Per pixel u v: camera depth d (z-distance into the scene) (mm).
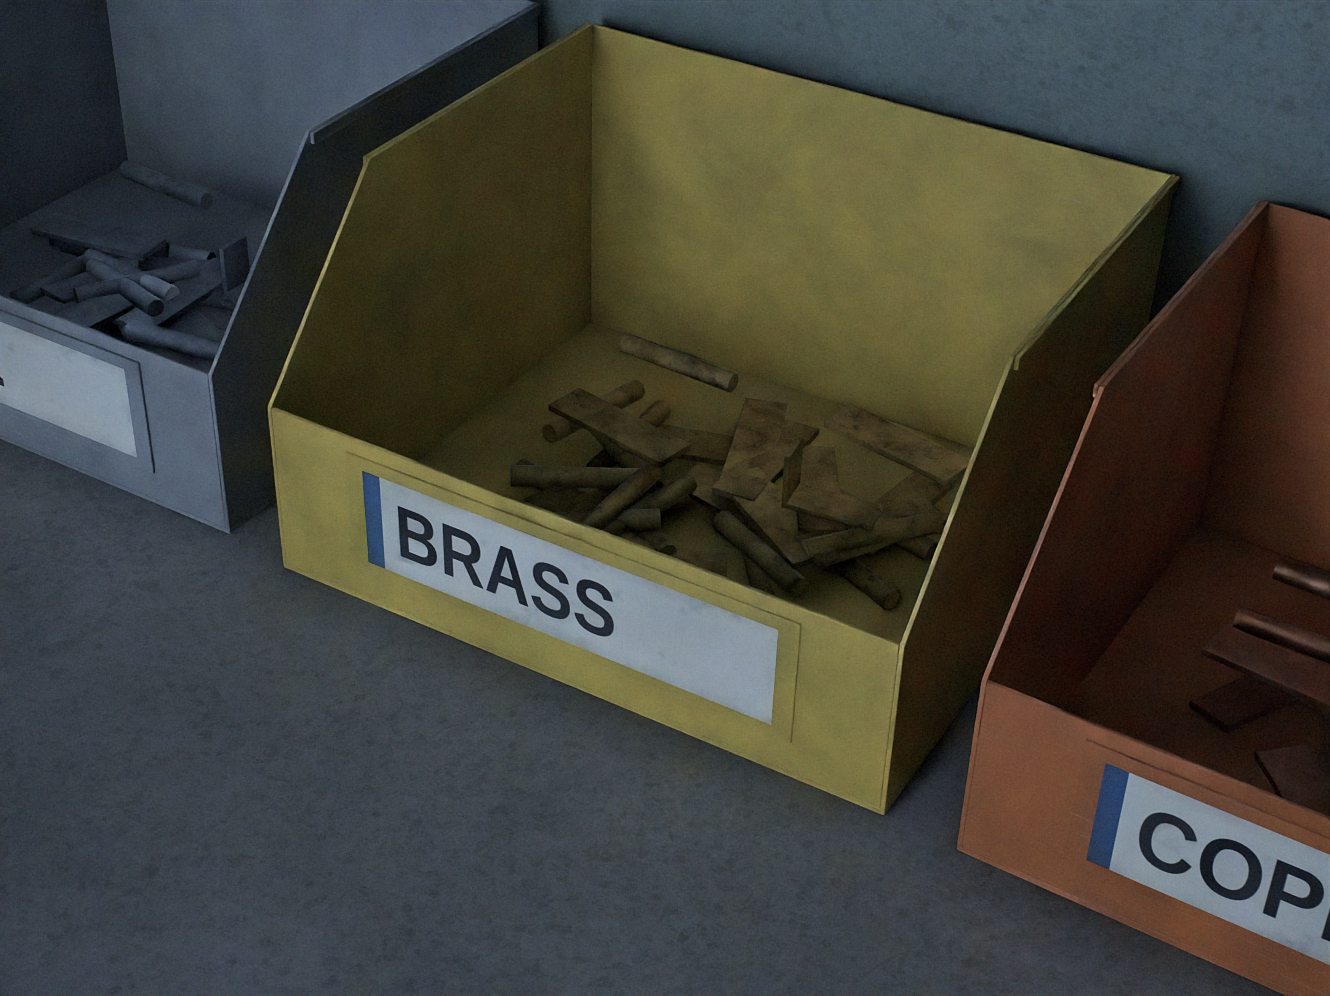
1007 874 1103
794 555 1276
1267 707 1201
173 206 1688
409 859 1100
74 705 1192
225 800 1132
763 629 1110
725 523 1311
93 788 1137
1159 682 1231
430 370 1378
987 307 1368
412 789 1143
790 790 1151
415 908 1071
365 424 1330
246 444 1315
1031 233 1323
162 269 1525
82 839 1105
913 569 1315
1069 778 1048
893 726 1099
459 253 1363
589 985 1032
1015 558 1209
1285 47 1192
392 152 1260
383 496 1217
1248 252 1226
